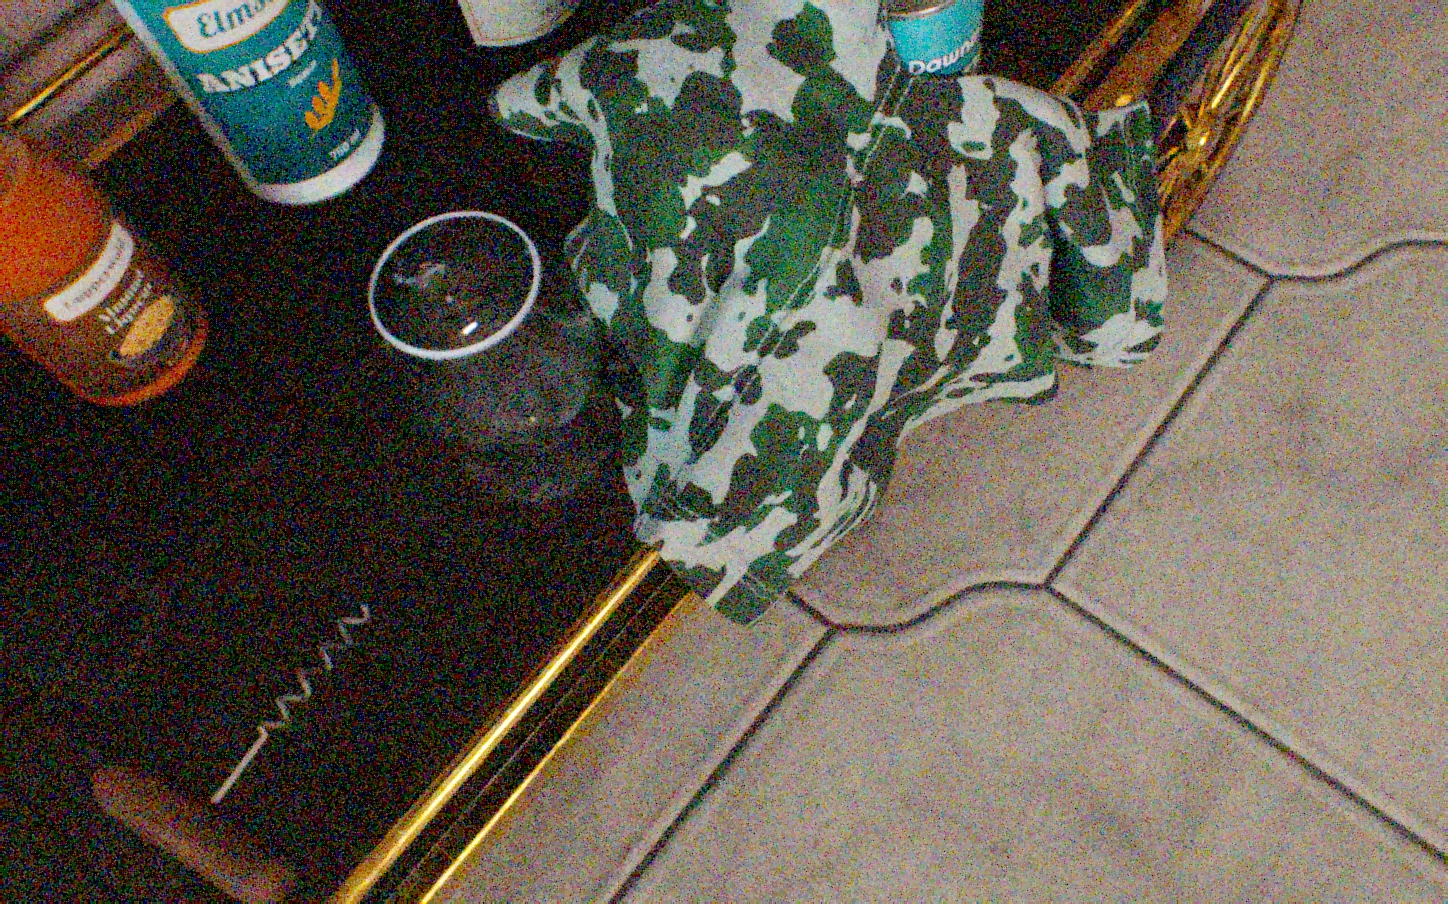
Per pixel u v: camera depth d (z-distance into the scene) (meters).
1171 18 0.639
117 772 0.470
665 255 0.490
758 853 0.655
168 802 0.464
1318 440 0.742
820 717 0.685
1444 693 0.670
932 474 0.747
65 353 0.520
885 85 0.498
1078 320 0.620
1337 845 0.639
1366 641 0.686
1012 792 0.661
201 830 0.458
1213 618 0.697
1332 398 0.754
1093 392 0.766
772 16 0.491
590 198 0.533
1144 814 0.652
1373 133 0.842
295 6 0.532
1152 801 0.654
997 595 0.711
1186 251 0.808
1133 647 0.692
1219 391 0.761
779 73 0.483
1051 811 0.655
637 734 0.687
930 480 0.746
